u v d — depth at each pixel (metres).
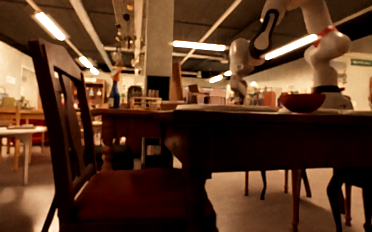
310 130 0.607
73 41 8.688
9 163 3.033
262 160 0.572
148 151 2.954
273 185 2.375
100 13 5.766
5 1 5.282
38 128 2.219
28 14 6.361
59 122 0.549
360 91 4.944
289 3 1.121
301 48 8.697
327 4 5.378
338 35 1.063
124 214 0.582
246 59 1.082
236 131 0.557
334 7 5.517
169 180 0.774
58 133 0.549
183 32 7.466
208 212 0.618
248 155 0.563
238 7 5.638
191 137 0.518
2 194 1.919
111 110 1.121
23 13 6.306
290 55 9.314
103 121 1.153
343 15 5.934
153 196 0.636
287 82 9.449
